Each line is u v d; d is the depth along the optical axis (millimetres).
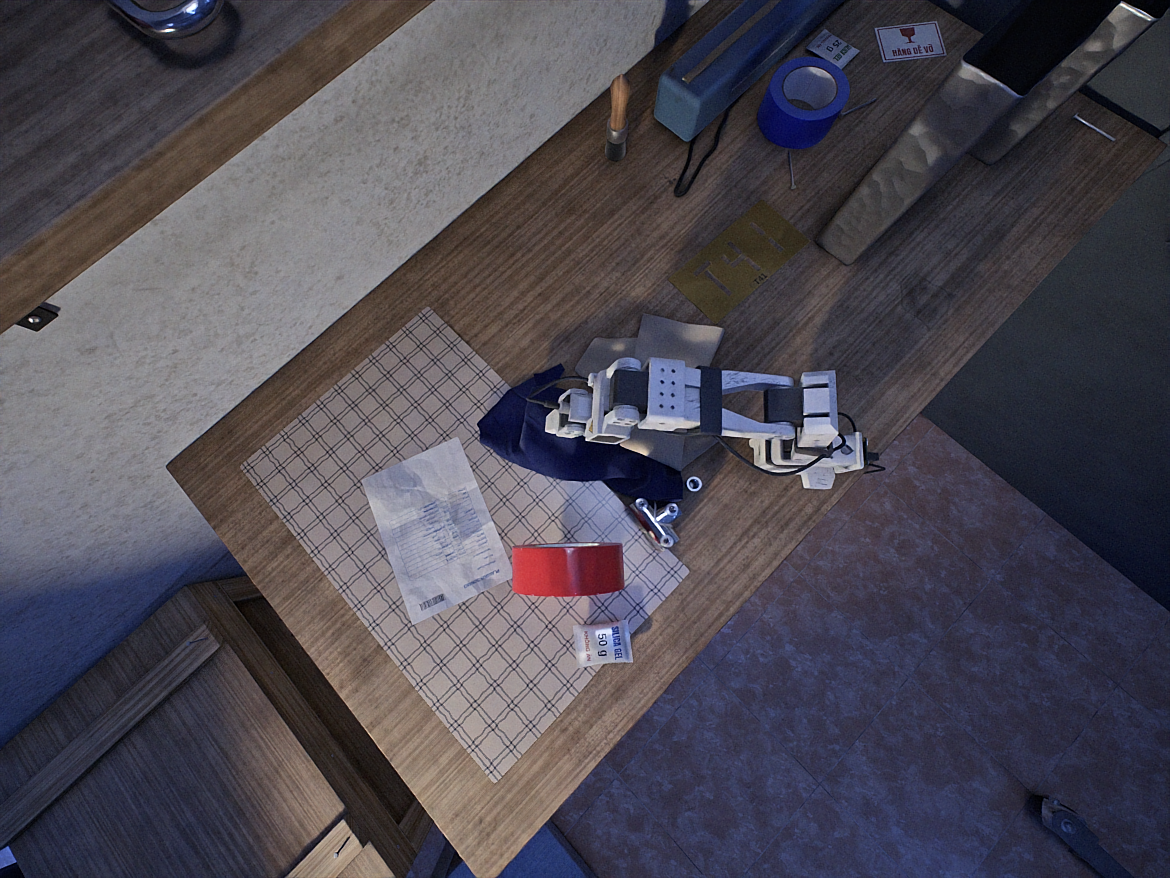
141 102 172
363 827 738
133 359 472
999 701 1200
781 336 602
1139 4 544
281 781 753
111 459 540
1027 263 607
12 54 180
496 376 608
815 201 642
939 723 1196
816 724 1208
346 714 921
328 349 629
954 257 614
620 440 378
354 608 553
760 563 543
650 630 533
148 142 168
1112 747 1167
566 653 531
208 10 162
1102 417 984
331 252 552
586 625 529
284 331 587
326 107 431
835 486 558
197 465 603
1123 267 778
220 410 606
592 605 541
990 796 1157
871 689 1219
